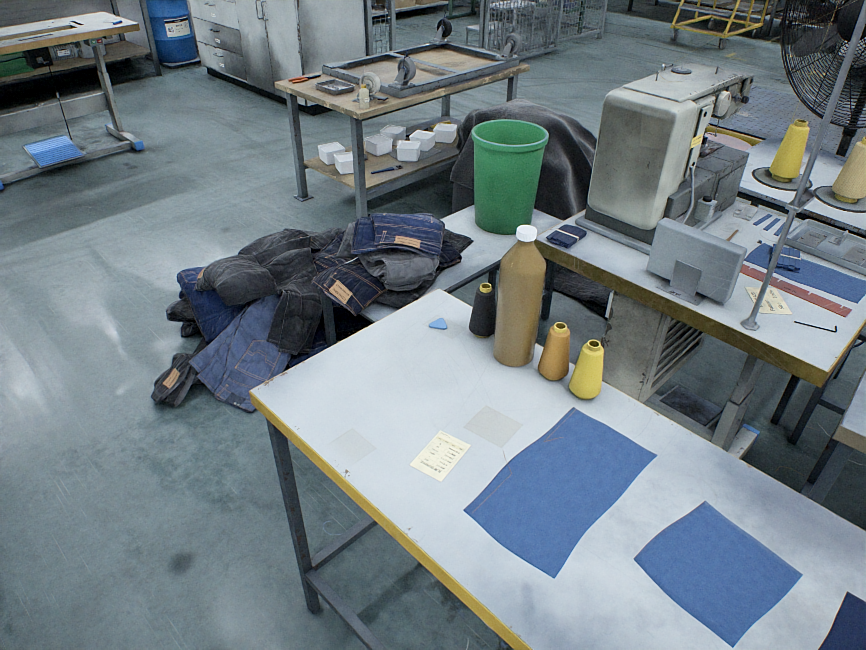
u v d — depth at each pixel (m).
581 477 0.966
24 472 1.905
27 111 3.754
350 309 1.847
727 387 2.243
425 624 1.540
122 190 3.543
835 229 1.576
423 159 3.375
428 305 1.339
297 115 3.189
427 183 3.628
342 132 4.295
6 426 2.060
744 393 1.520
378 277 1.841
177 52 5.732
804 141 1.125
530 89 5.139
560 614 0.792
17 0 5.050
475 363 1.188
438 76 3.213
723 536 0.883
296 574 1.646
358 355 1.204
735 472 0.978
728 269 1.270
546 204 2.792
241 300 2.187
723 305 1.330
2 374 2.270
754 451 1.998
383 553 1.700
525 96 4.984
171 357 2.358
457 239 2.181
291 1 4.093
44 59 3.659
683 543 0.874
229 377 2.191
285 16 4.209
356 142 2.874
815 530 0.890
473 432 1.045
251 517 1.788
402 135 3.549
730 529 0.892
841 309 1.318
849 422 1.065
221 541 1.723
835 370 1.993
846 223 1.667
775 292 1.370
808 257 1.497
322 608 1.571
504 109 2.913
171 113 4.623
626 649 0.755
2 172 3.758
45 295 2.686
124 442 2.012
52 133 4.298
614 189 1.459
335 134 4.264
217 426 2.074
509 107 2.930
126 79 5.364
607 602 0.804
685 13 7.972
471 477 0.969
